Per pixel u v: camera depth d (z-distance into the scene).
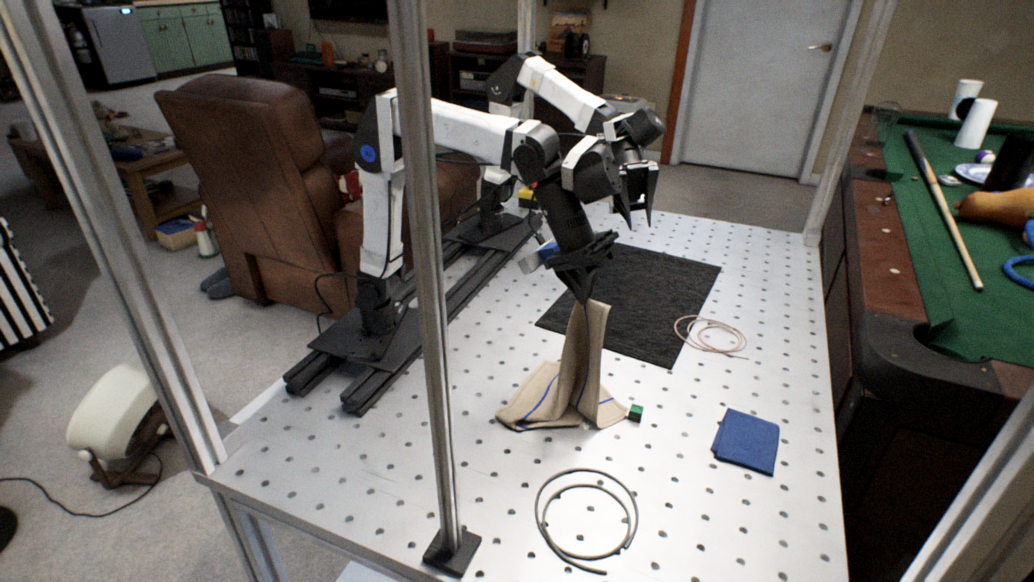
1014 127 2.375
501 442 0.904
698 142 4.346
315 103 5.164
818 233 1.518
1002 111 3.398
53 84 0.546
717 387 1.024
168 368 0.735
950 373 0.949
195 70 7.562
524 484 0.838
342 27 5.171
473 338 1.148
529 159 0.752
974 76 3.377
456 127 0.785
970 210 1.579
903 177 1.938
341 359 1.067
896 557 1.223
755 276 1.383
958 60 3.374
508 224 1.502
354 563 1.257
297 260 2.165
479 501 0.818
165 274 2.852
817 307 1.262
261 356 2.278
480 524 0.773
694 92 4.186
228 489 0.829
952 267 1.373
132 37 6.635
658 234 1.588
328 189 1.991
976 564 0.386
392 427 0.930
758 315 1.232
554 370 1.053
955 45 3.347
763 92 3.985
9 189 3.850
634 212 1.723
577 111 1.183
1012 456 0.364
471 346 1.125
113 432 1.592
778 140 4.092
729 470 0.858
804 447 0.900
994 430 0.937
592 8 4.141
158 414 1.716
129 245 0.658
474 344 1.131
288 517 0.796
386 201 0.896
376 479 0.838
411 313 1.143
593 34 4.226
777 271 1.406
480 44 4.149
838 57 3.616
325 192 1.981
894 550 1.214
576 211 0.804
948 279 1.321
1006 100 3.365
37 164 3.411
